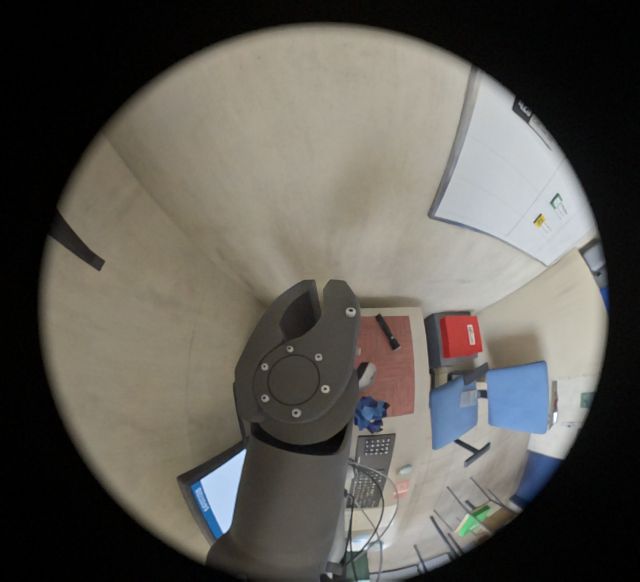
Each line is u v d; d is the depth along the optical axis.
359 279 0.488
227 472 0.110
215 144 0.090
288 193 0.210
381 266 0.410
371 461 0.306
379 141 0.110
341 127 0.097
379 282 0.498
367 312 0.545
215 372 0.373
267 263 0.413
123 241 0.083
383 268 0.418
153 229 0.151
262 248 0.350
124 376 0.081
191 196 0.164
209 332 0.372
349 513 0.183
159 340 0.193
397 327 0.506
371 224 0.272
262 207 0.233
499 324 0.512
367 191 0.200
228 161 0.127
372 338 0.503
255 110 0.059
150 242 0.153
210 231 0.267
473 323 0.632
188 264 0.284
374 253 0.359
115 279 0.081
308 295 0.121
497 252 0.228
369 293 0.584
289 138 0.113
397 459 0.299
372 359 0.475
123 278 0.100
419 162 0.124
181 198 0.157
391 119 0.071
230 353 0.466
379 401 0.412
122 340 0.095
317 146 0.128
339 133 0.107
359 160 0.147
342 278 0.487
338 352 0.069
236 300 0.523
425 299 0.607
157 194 0.117
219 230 0.271
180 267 0.257
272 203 0.227
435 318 0.759
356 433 0.375
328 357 0.068
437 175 0.132
